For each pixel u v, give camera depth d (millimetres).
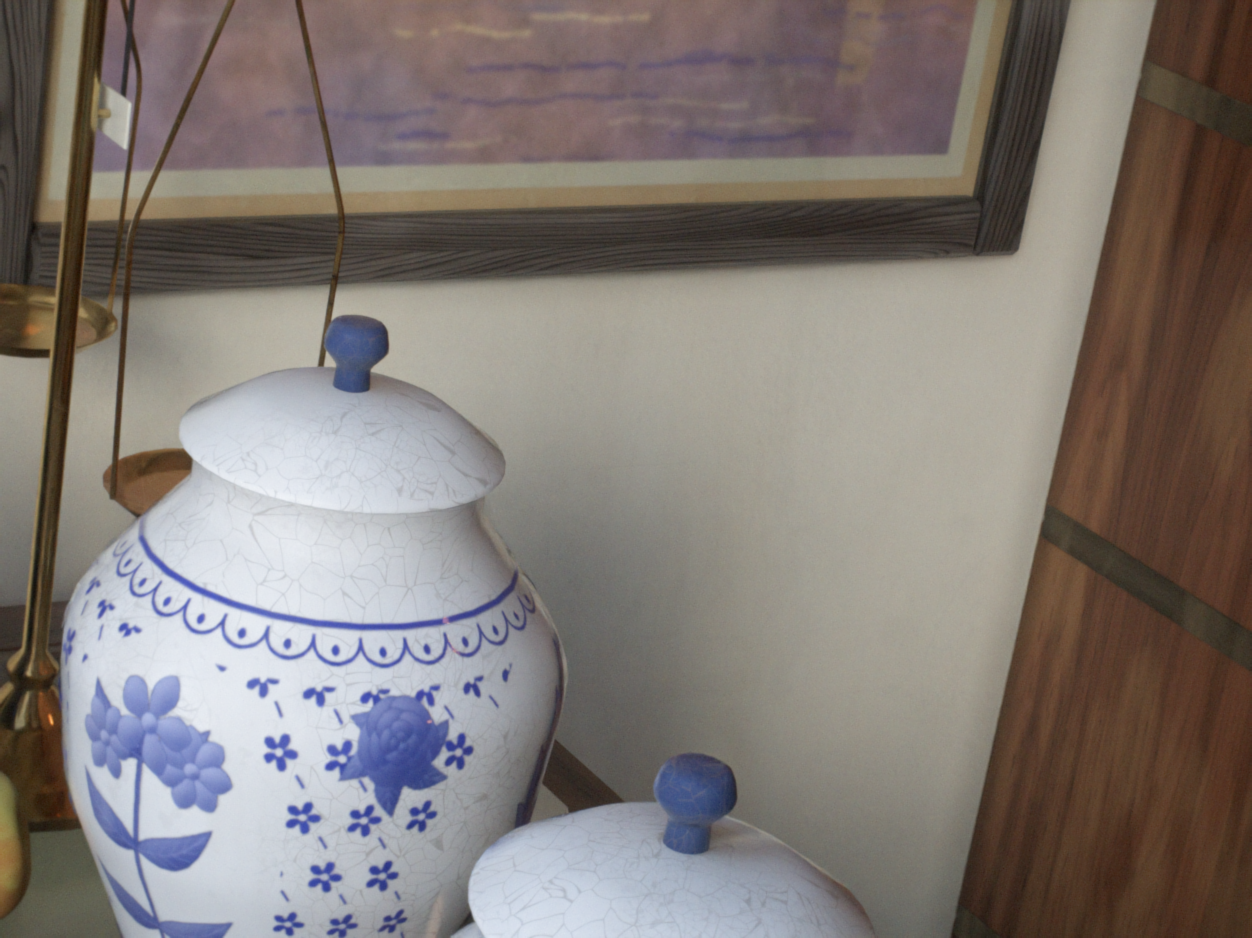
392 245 1620
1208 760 1869
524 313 1711
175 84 1534
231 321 1615
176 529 1074
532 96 1647
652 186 1711
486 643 1071
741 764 1932
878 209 1786
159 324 1593
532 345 1723
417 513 1049
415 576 1060
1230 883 1860
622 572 1821
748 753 1932
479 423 1724
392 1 1580
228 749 1037
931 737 2013
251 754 1036
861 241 1787
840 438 1870
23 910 1690
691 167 1721
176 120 1193
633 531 1813
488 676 1067
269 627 1042
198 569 1058
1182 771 1889
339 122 1591
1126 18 1860
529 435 1746
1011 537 1980
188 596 1054
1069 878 1984
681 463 1812
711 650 1882
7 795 1243
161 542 1075
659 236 1709
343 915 1070
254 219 1581
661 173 1711
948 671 1997
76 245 1301
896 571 1938
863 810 2006
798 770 1961
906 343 1868
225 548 1057
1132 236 1893
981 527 1962
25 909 1690
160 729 1044
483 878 854
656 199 1716
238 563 1053
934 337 1879
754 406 1825
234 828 1049
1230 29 1810
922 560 1946
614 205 1702
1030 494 1974
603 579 1815
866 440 1882
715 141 1722
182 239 1553
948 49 1785
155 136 1539
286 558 1050
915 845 2045
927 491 1925
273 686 1037
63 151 1516
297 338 1640
